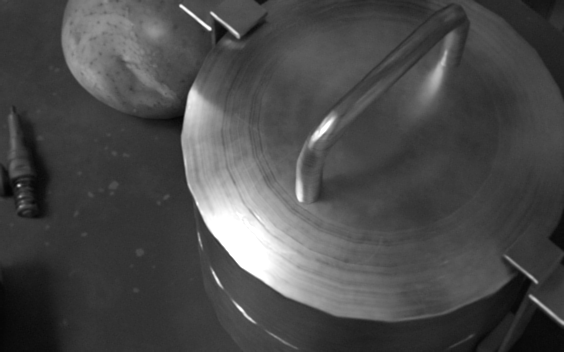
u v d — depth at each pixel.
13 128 0.520
